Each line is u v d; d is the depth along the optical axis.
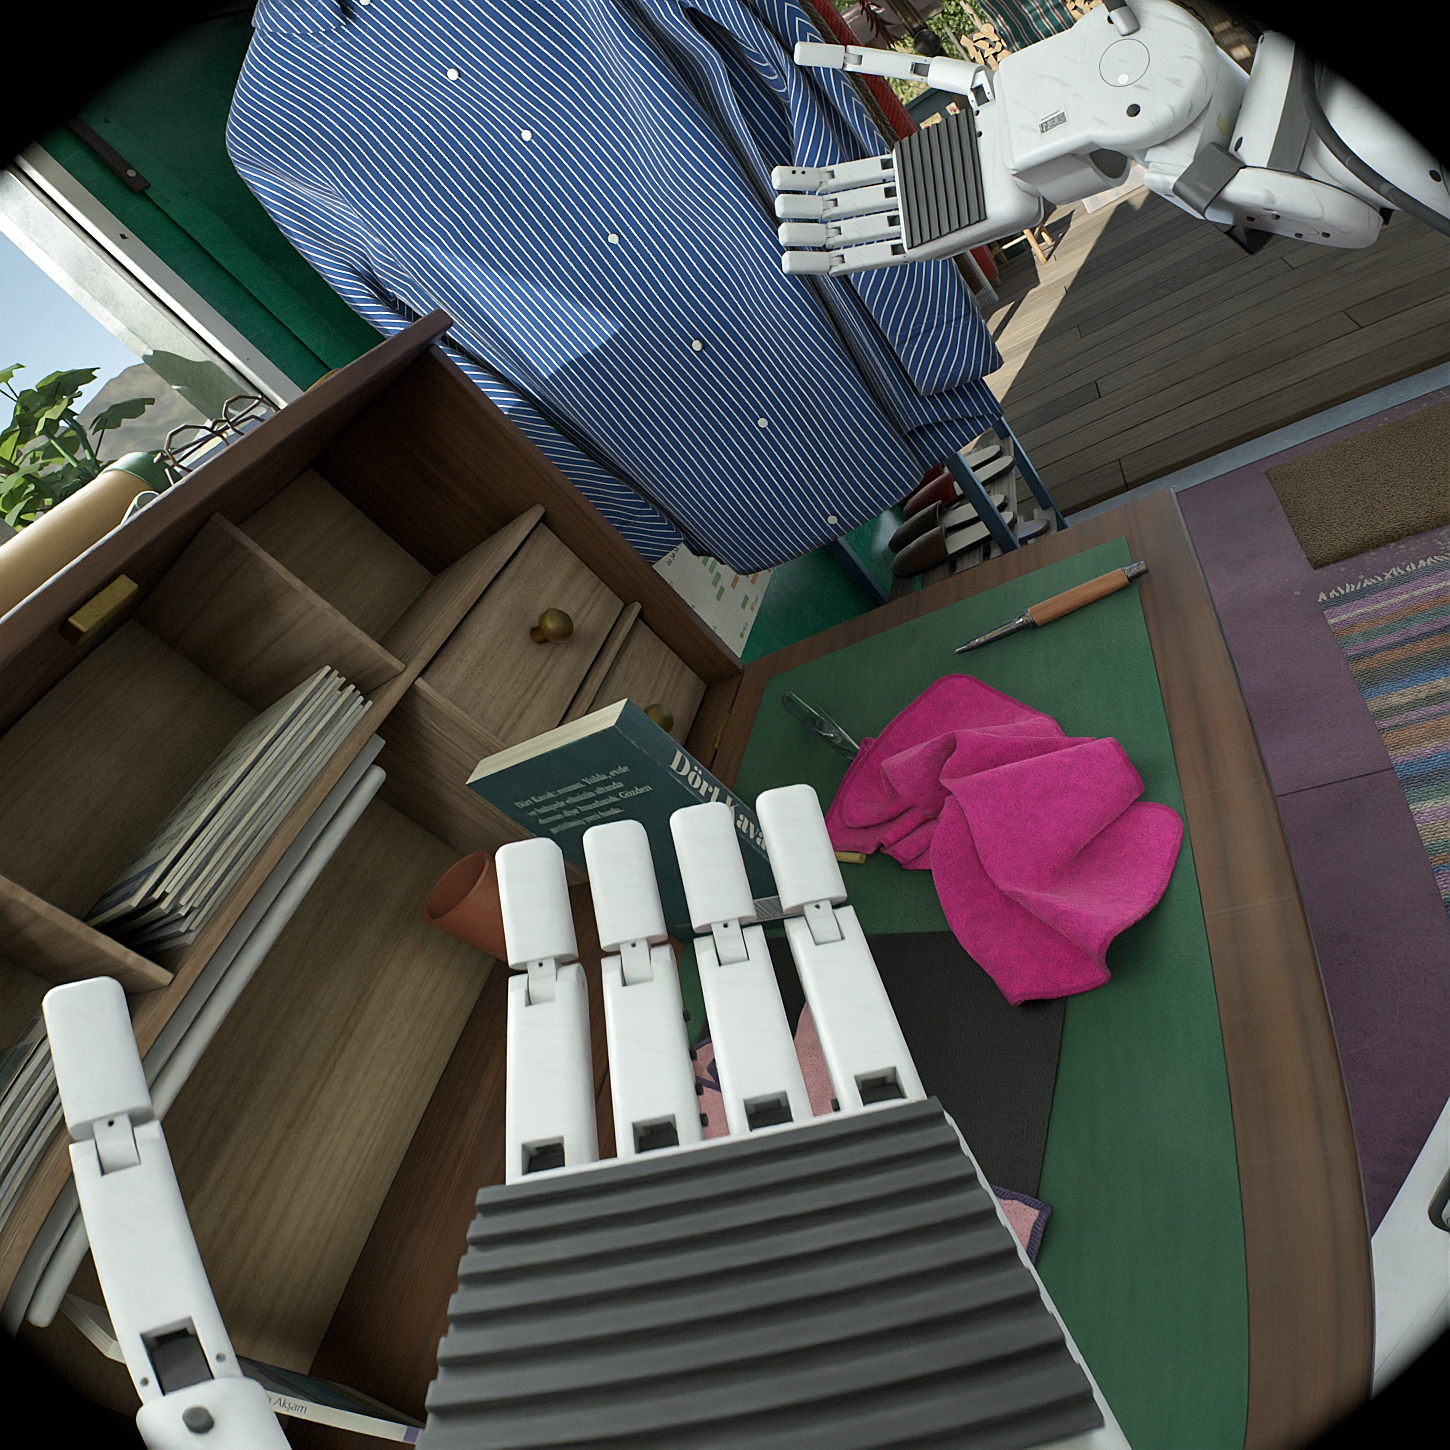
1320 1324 0.220
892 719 0.591
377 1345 0.464
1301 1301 0.229
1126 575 0.522
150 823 0.529
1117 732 0.451
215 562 0.495
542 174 0.665
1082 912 0.357
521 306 0.728
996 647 0.573
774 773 0.637
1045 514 1.886
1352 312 1.821
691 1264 0.101
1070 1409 0.073
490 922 0.616
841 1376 0.081
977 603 0.627
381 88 0.619
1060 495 2.089
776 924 0.507
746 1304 0.093
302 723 0.488
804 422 0.769
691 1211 0.112
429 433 0.668
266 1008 0.549
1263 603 1.411
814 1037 0.413
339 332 0.805
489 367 0.804
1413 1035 0.830
